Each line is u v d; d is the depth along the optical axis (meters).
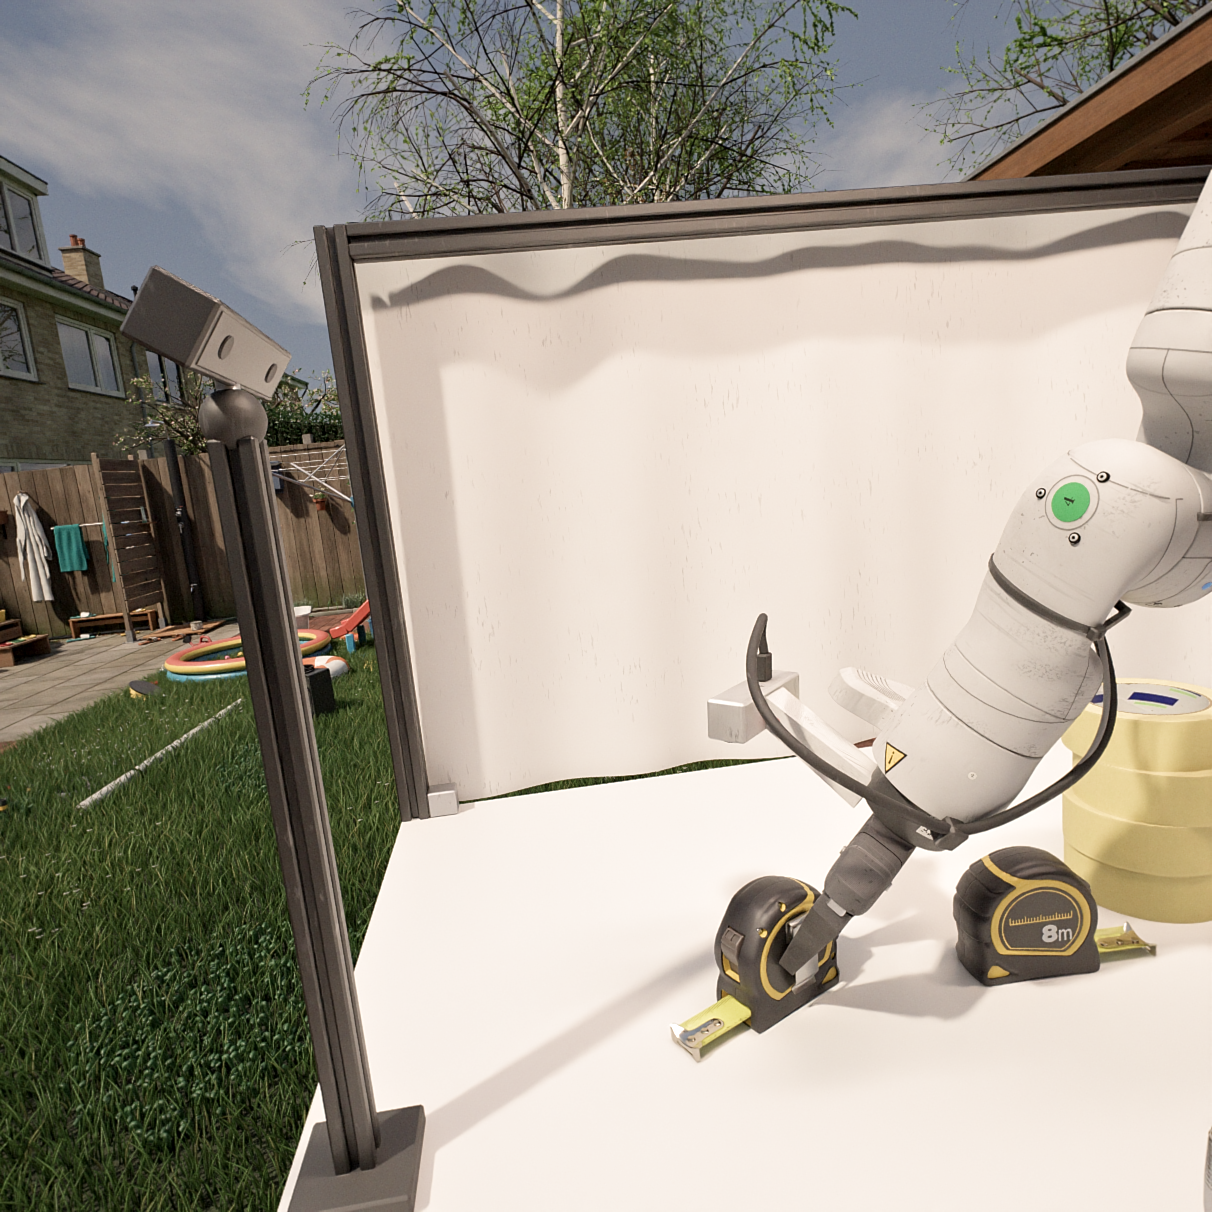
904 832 0.440
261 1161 1.456
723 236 0.821
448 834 0.808
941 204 0.817
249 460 0.345
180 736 4.275
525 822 0.818
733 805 0.808
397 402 0.832
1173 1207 0.354
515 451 0.853
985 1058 0.449
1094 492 0.351
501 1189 0.397
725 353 0.862
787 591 0.902
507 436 0.848
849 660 0.925
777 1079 0.449
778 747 0.924
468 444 0.838
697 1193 0.384
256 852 2.787
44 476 8.460
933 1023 0.480
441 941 0.619
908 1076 0.442
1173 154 3.872
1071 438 0.919
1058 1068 0.437
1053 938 0.504
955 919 0.526
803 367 0.869
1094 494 0.351
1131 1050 0.444
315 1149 0.418
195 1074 1.740
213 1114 1.590
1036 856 0.509
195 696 5.043
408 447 0.839
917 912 0.594
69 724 4.624
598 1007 0.524
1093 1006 0.480
